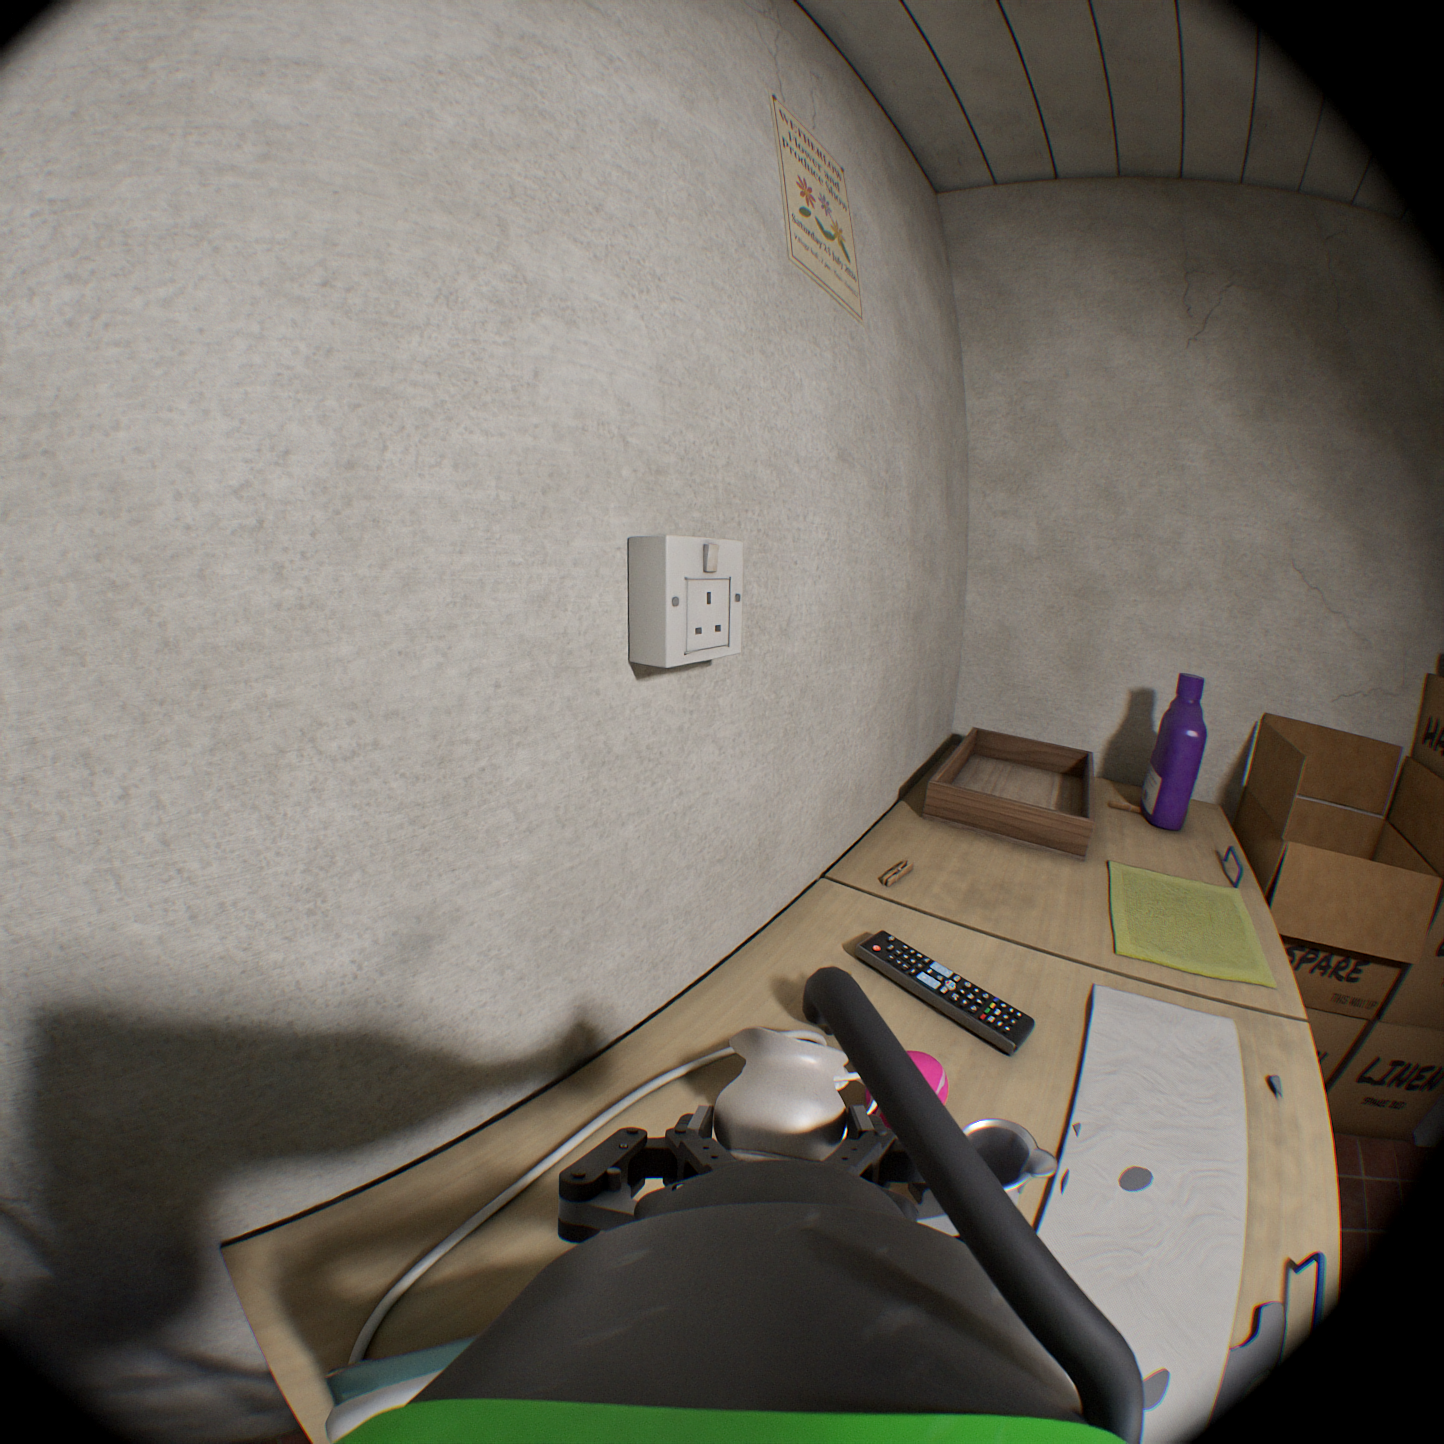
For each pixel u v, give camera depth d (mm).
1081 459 875
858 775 752
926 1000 440
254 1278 151
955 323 959
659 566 337
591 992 408
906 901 622
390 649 252
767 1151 171
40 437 107
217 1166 183
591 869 383
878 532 672
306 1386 90
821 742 631
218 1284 157
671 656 351
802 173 433
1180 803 657
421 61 150
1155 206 496
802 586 535
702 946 520
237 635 195
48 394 103
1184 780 649
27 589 118
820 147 455
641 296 318
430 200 198
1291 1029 217
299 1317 137
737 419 416
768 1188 83
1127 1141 218
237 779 203
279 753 218
